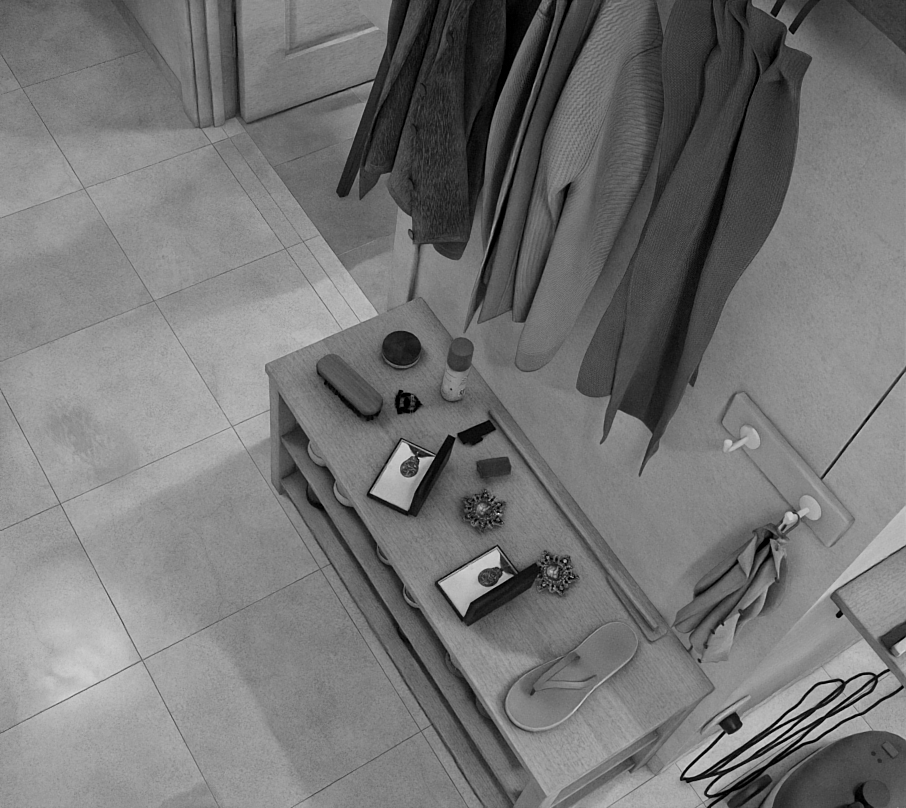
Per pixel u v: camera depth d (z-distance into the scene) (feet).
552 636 6.516
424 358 7.426
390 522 6.783
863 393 4.510
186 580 8.049
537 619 6.561
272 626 7.940
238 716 7.590
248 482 8.502
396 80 5.545
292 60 10.085
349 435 7.065
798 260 4.514
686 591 6.321
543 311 5.468
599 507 6.787
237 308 9.318
